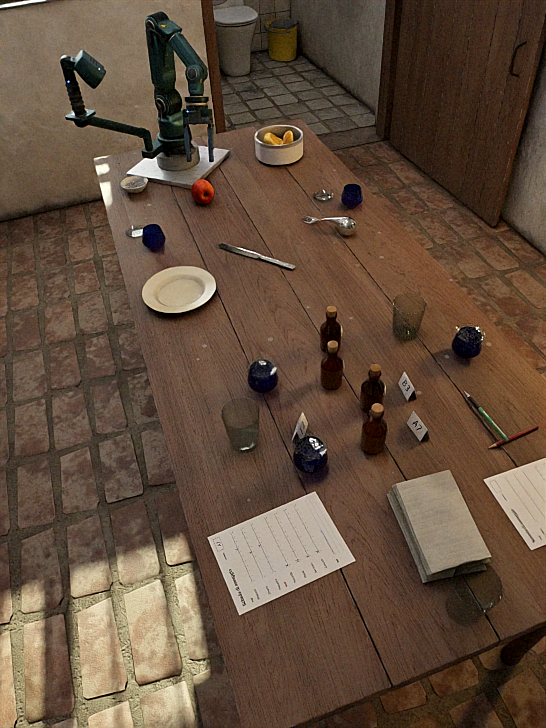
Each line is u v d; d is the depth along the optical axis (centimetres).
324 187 178.2
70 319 257.2
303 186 179.2
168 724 143.1
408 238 156.6
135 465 199.9
